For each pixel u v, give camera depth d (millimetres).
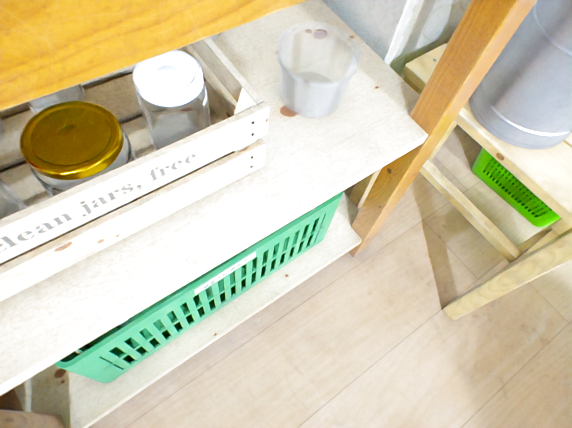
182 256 465
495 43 457
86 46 184
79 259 435
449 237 1056
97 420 716
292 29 662
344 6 696
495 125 603
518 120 576
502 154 605
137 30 192
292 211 507
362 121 588
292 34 656
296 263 870
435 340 928
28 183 474
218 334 786
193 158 416
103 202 384
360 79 626
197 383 835
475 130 622
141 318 593
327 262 879
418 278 993
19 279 401
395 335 923
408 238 1041
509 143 609
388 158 563
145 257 460
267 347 881
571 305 1005
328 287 958
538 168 594
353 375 874
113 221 418
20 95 184
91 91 545
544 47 505
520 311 983
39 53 174
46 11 164
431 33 704
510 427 863
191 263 462
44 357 404
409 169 663
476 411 869
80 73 192
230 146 439
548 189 579
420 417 851
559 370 929
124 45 194
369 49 660
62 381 724
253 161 494
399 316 944
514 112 572
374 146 569
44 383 721
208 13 208
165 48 209
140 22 190
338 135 571
